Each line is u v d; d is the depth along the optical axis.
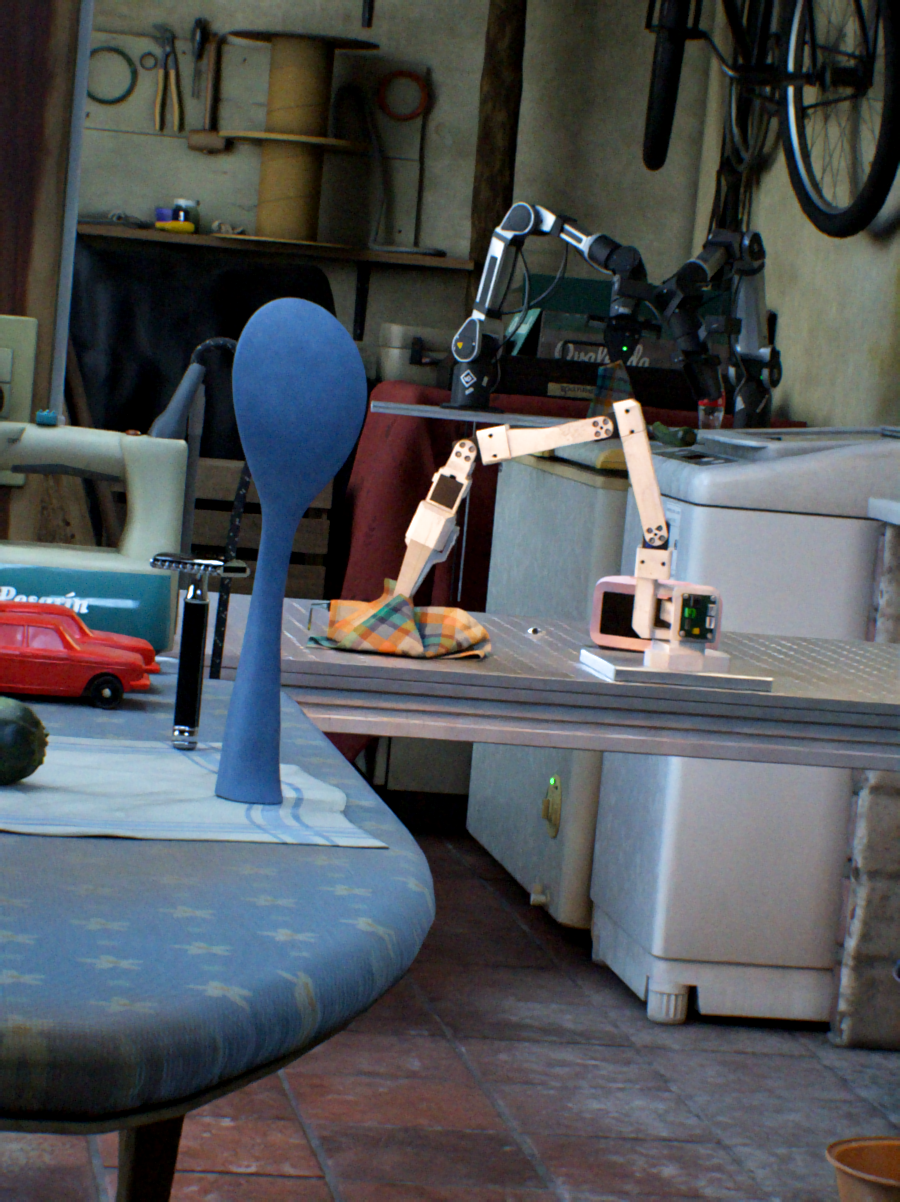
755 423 6.888
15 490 2.373
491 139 8.382
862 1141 4.327
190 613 1.673
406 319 8.624
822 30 7.686
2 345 2.356
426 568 3.349
